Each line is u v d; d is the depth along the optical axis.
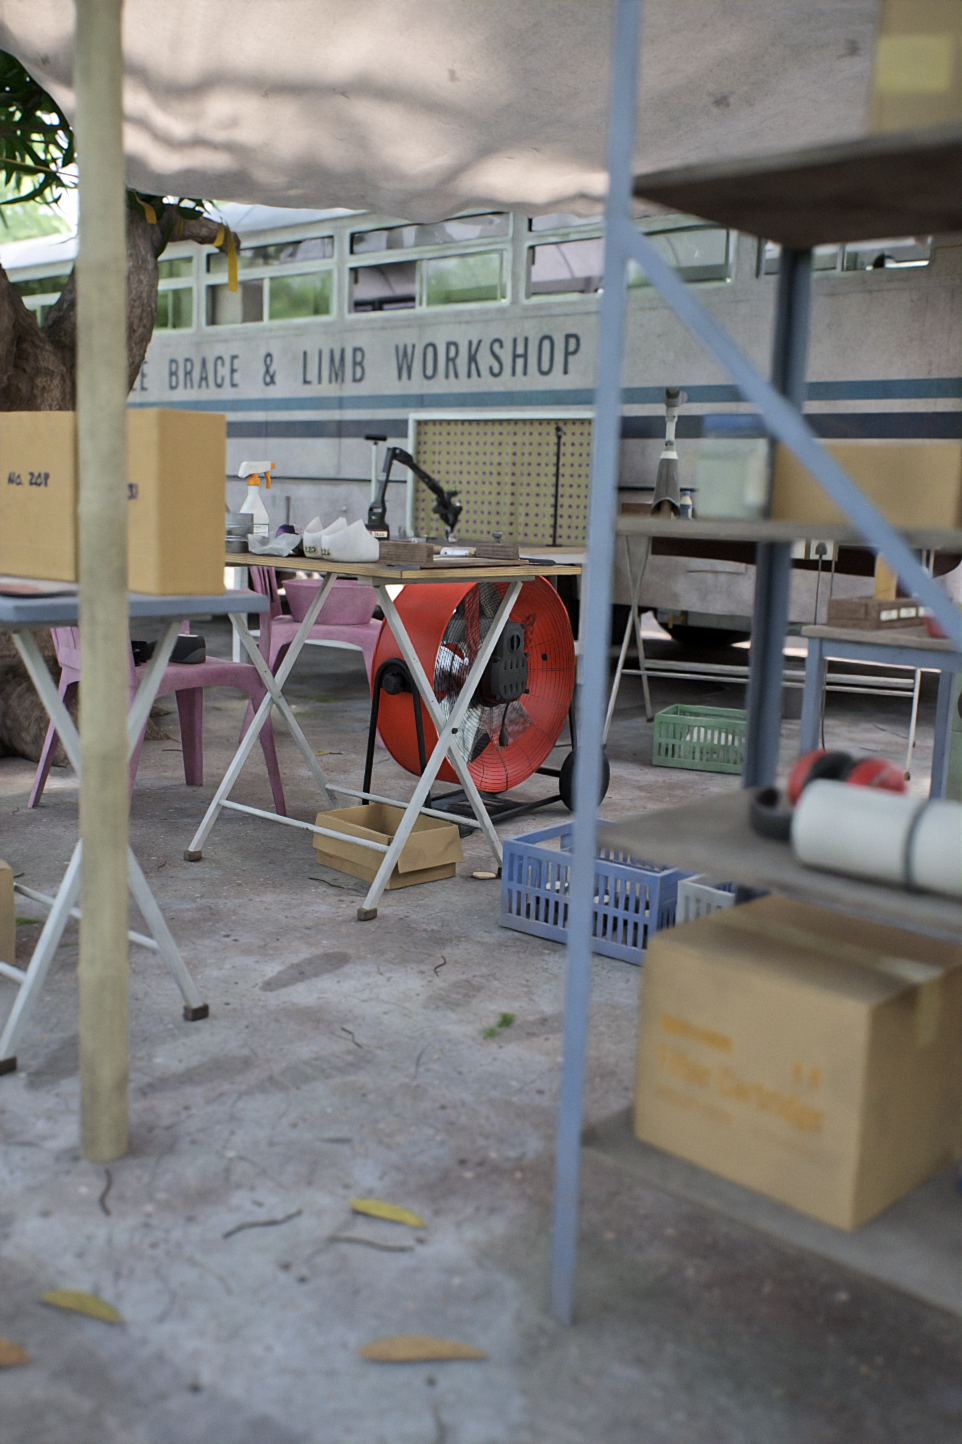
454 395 7.610
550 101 3.296
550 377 7.146
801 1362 1.507
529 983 2.654
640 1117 1.536
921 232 1.509
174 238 5.619
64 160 5.099
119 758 1.824
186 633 3.815
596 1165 1.503
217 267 9.040
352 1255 1.684
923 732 5.895
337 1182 1.861
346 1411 1.397
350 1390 1.430
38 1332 1.508
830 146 1.208
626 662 8.059
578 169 3.858
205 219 5.693
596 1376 1.469
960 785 4.028
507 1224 1.770
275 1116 2.050
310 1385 1.436
